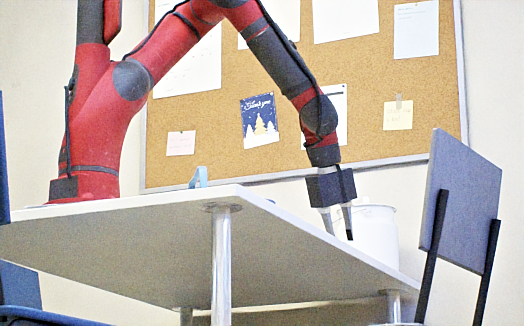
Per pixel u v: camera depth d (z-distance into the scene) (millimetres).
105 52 2797
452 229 2489
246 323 3772
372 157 3722
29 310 2163
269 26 3017
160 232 2753
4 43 4463
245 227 2709
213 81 4025
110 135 2710
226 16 3037
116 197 2699
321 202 3185
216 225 2497
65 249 2926
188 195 2484
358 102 3788
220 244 2483
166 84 4099
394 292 3474
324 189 3186
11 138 4338
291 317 3715
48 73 4341
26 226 2691
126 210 2553
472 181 2575
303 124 3180
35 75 4364
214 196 2458
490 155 3579
